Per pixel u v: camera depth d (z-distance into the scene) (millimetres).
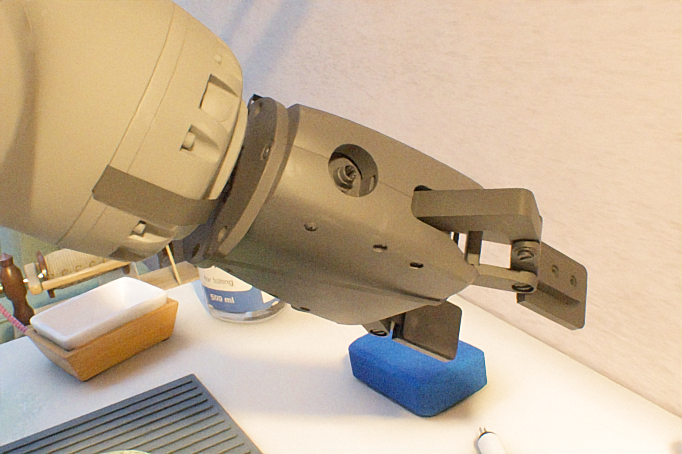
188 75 266
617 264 530
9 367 758
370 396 605
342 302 354
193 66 269
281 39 968
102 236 274
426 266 312
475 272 320
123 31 253
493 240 345
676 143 449
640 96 464
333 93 876
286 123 304
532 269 326
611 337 558
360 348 613
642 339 527
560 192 565
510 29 560
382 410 584
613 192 513
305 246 309
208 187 289
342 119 308
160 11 270
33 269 1118
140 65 255
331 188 293
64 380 713
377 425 566
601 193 525
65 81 239
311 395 621
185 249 331
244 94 1166
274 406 615
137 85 253
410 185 310
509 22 559
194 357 716
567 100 528
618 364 559
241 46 1114
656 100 453
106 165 254
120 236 275
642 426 505
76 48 240
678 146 448
